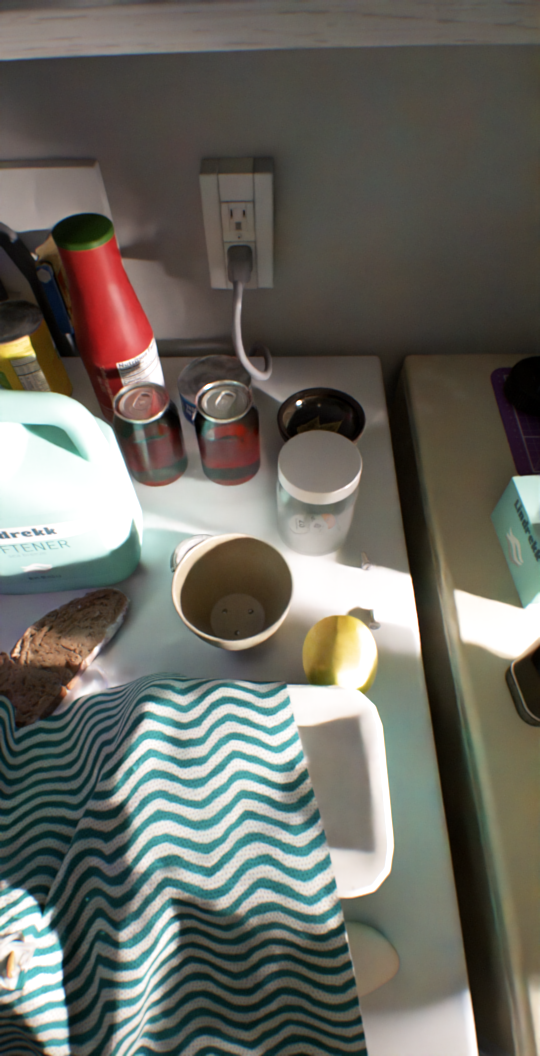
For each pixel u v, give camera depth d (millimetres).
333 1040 320
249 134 522
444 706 503
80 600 491
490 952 390
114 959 308
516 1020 344
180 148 534
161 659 473
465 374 658
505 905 370
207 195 535
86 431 396
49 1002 300
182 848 317
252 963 316
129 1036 311
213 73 484
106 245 474
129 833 320
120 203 579
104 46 261
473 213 575
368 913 368
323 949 308
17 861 335
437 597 527
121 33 256
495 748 423
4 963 287
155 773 340
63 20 253
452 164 537
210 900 306
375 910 369
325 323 690
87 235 466
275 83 489
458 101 495
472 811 430
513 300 656
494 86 484
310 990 314
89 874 325
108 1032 306
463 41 254
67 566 467
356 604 495
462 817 453
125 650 478
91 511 416
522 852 385
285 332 703
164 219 591
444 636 504
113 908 312
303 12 248
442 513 547
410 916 367
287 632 482
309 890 304
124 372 560
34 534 424
